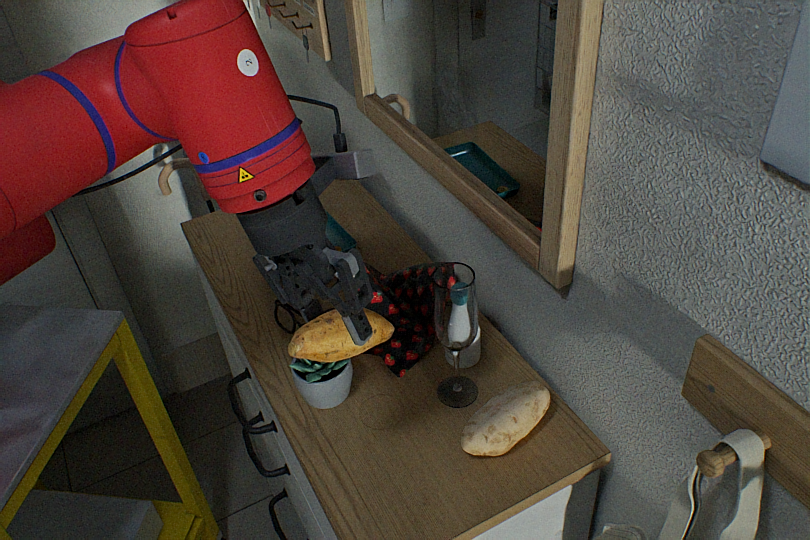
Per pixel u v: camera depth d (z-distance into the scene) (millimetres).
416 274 1134
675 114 628
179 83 554
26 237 1161
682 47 595
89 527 1589
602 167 747
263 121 581
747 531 665
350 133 1427
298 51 1541
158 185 1885
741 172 586
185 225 1360
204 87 555
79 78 598
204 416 2223
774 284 597
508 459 913
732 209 609
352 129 1408
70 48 1602
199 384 2323
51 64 1602
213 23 543
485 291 1119
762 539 730
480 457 918
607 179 746
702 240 654
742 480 626
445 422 965
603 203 767
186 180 1916
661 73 626
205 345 2244
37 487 1774
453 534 839
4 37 1517
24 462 1074
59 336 1280
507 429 891
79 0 1558
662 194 680
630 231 743
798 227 556
